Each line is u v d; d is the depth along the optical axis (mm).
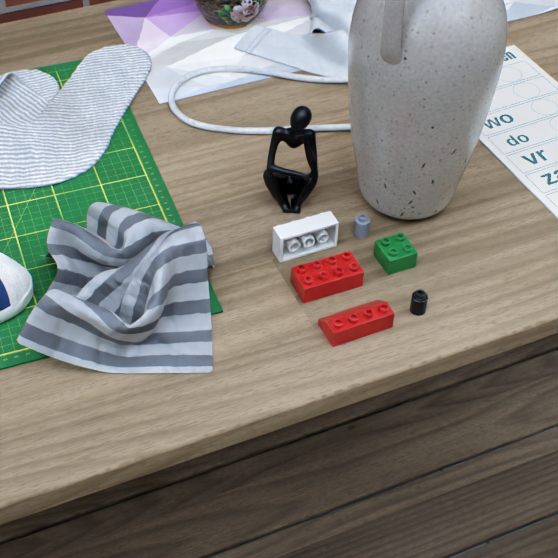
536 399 1862
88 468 880
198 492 1713
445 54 927
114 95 1236
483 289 1036
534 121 1226
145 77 1267
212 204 1116
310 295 1014
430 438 1798
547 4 1407
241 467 1748
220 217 1102
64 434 904
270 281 1038
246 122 1216
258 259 1059
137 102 1239
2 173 1127
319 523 1677
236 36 1337
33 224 1084
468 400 1857
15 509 864
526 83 1279
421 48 926
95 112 1212
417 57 931
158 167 1156
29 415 917
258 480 1731
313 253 1067
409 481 1749
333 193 1132
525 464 1765
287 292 1028
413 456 1771
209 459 1758
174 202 1116
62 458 887
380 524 1678
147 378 949
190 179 1143
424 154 1007
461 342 987
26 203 1107
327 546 1649
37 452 890
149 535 1656
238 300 1019
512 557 1642
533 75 1292
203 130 1204
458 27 921
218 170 1155
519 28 1369
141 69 1275
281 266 1053
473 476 1746
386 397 1858
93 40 1328
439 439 1797
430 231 1093
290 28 1352
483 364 1916
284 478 1735
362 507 1700
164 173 1149
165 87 1260
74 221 1089
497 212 1116
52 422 913
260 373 956
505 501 1713
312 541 1654
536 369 1910
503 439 1800
